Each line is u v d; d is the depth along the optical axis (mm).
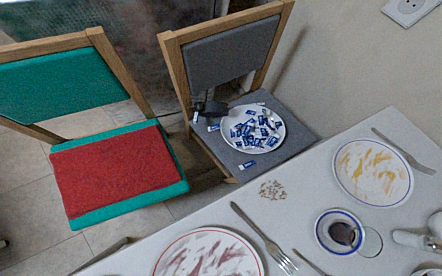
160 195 638
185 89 581
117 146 677
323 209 407
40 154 1095
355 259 374
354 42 560
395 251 386
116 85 529
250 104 782
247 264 345
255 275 336
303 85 834
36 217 971
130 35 571
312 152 456
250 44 550
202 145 1007
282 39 779
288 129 781
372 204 404
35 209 984
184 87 569
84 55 413
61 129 1164
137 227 999
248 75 1156
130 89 568
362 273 365
